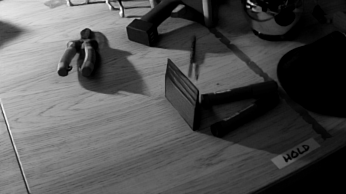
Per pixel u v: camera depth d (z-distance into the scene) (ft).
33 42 3.285
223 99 2.438
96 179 2.120
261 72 2.657
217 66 2.774
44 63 3.033
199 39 3.065
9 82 2.891
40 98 2.714
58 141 2.378
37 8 3.748
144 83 2.721
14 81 2.895
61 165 2.226
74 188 2.086
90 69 2.757
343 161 2.295
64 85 2.799
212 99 2.434
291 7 2.702
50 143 2.372
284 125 2.235
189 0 3.157
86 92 2.713
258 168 2.019
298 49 2.774
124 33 3.247
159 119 2.430
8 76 2.950
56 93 2.739
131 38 3.128
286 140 2.139
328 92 2.256
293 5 2.702
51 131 2.452
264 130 2.232
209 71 2.740
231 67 2.745
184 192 1.976
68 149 2.318
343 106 2.202
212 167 2.079
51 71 2.944
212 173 2.046
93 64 2.816
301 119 2.249
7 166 2.257
